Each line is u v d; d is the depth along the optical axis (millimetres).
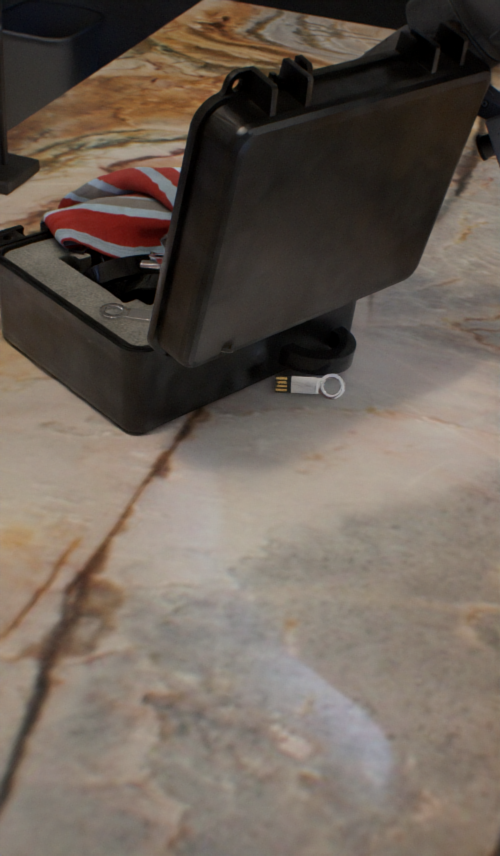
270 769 540
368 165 656
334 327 825
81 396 772
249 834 511
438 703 580
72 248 798
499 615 634
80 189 918
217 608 622
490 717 575
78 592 623
